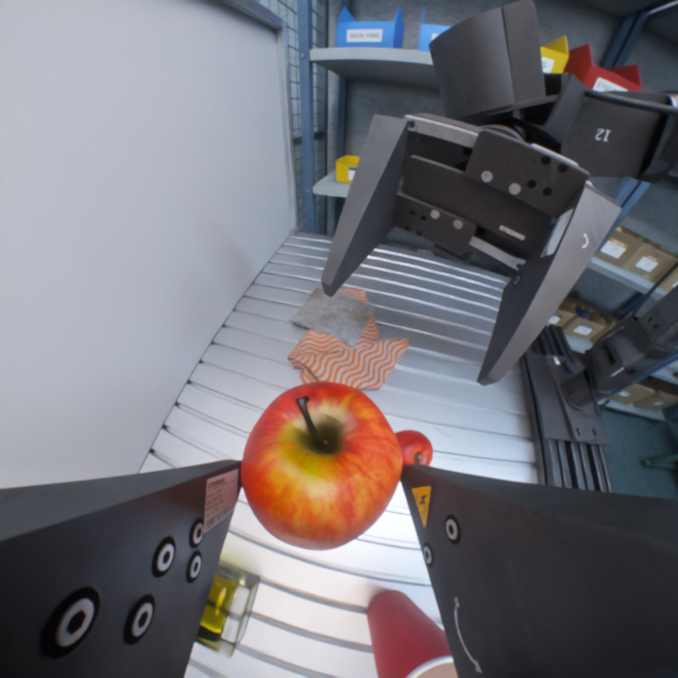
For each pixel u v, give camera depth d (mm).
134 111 157
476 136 78
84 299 179
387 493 66
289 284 559
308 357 383
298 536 56
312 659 146
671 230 504
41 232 121
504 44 67
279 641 159
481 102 96
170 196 256
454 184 99
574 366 360
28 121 80
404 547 239
